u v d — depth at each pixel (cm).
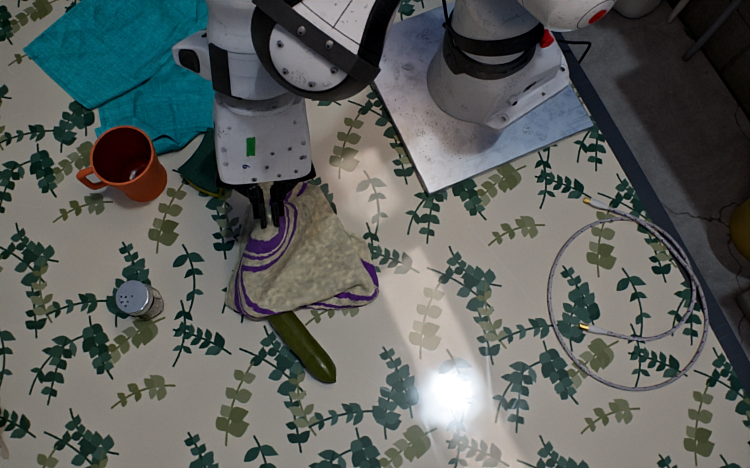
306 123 63.9
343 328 87.1
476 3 73.2
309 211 84.7
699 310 88.7
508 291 89.0
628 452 83.2
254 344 86.3
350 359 86.0
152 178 86.0
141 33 99.3
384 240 90.7
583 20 61.0
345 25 42.5
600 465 82.7
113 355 85.5
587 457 82.9
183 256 89.5
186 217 91.1
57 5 100.8
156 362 85.4
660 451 83.2
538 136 94.0
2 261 88.8
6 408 83.2
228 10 52.1
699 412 84.7
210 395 84.3
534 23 75.1
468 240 90.9
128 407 83.7
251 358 85.8
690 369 86.3
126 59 98.0
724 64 187.9
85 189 92.1
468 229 91.4
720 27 183.1
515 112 94.0
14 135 94.3
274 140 63.6
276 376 85.2
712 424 84.3
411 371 85.7
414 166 93.1
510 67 82.3
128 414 83.4
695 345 87.3
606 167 94.5
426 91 95.8
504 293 88.9
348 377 85.3
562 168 94.3
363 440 83.1
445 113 94.8
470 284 89.2
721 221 178.1
